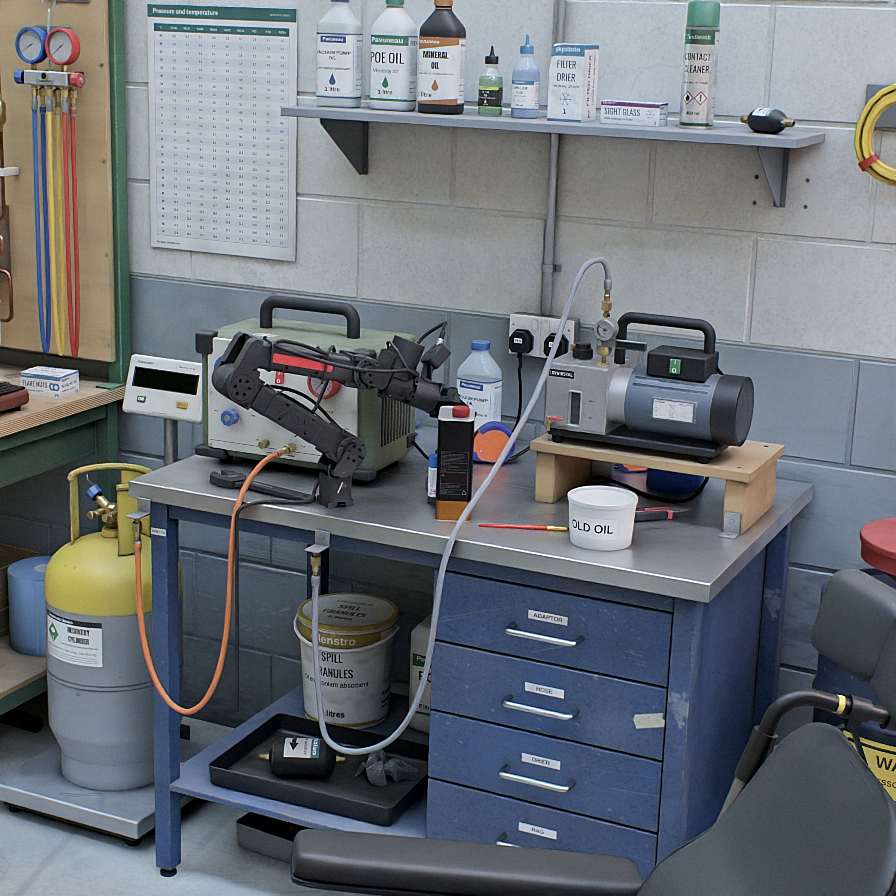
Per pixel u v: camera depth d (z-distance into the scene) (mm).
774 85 3253
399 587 3880
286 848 3524
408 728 3707
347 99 3513
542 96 3466
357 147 3646
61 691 3624
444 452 3021
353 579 3932
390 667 3717
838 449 3353
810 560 3429
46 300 3985
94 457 4196
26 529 4346
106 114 3865
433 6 3530
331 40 3493
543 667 2972
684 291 3423
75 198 3886
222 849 3590
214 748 3578
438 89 3402
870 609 1861
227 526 3209
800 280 3313
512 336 3537
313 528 3081
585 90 3295
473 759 3079
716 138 3099
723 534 3016
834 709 2028
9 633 4185
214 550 4092
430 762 3122
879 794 1758
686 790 2918
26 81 3828
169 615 3320
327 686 3661
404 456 3414
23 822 3681
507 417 3667
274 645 4076
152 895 3398
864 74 3174
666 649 2859
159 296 4001
